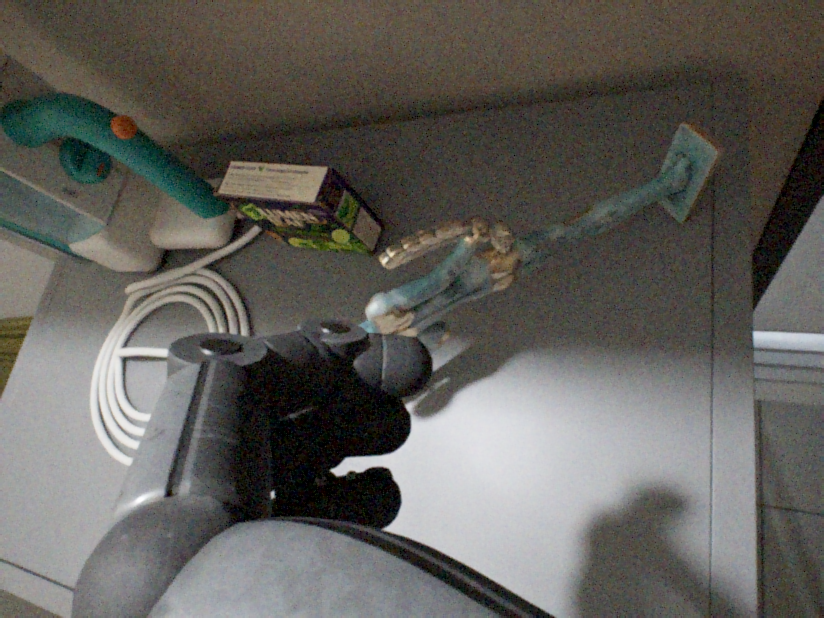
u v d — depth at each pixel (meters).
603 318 0.283
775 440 0.995
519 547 0.260
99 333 0.439
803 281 1.067
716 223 0.277
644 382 0.264
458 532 0.274
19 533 0.396
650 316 0.274
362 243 0.340
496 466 0.278
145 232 0.416
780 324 1.057
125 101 0.459
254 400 0.079
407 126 0.384
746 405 0.244
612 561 0.243
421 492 0.289
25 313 0.972
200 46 0.377
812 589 0.902
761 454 0.996
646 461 0.252
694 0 0.279
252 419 0.073
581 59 0.331
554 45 0.324
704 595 0.226
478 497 0.276
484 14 0.311
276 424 0.111
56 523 0.385
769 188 0.422
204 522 0.050
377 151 0.387
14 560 0.389
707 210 0.281
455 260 0.222
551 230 0.246
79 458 0.398
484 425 0.288
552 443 0.271
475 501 0.276
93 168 0.348
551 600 0.247
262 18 0.343
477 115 0.363
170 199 0.422
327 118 0.434
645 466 0.251
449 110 0.399
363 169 0.386
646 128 0.311
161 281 0.408
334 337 0.108
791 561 0.925
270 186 0.312
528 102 0.376
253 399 0.079
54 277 0.491
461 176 0.350
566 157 0.325
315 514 0.119
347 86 0.392
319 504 0.119
